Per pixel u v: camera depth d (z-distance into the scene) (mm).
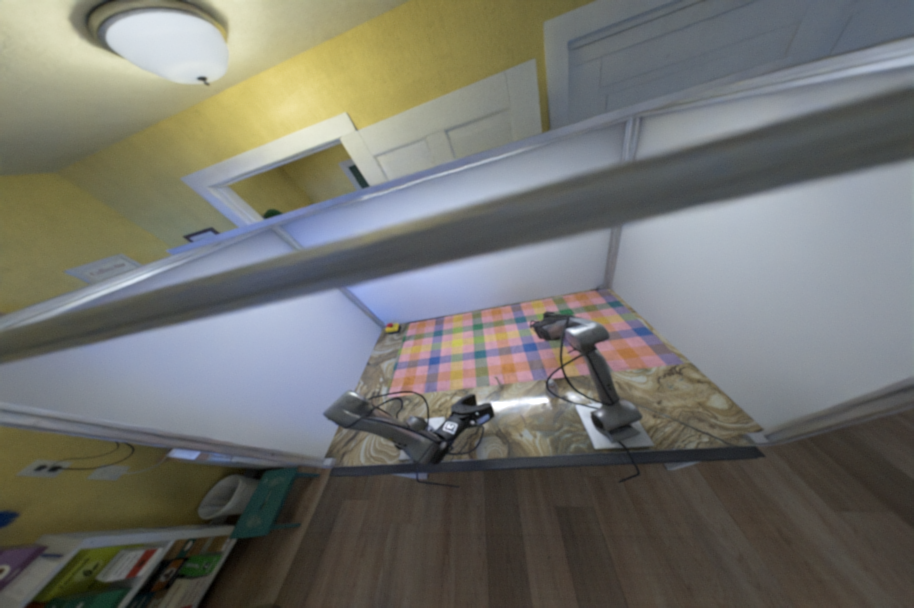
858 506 930
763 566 876
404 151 1125
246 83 998
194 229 1546
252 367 735
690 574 903
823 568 841
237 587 1227
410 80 987
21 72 633
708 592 861
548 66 941
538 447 713
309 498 1499
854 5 859
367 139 1097
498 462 710
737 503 1018
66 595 921
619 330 996
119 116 964
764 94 408
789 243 438
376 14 845
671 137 612
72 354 450
